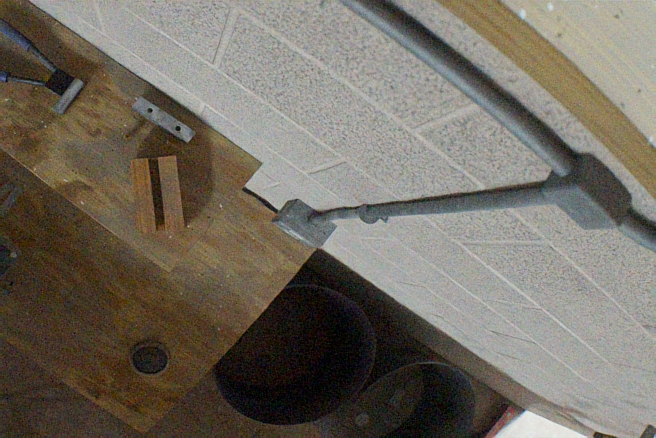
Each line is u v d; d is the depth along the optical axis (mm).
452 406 1449
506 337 903
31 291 1297
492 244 555
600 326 495
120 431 1981
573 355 677
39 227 1336
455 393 1449
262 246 1320
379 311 1972
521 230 464
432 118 418
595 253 380
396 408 1665
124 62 1007
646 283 340
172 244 957
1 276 1300
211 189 979
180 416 1997
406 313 1534
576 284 460
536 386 1169
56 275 1307
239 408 1367
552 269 479
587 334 551
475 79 311
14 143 1002
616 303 421
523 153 355
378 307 1869
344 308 1588
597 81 229
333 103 538
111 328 1275
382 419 1657
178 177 953
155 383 1239
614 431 973
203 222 965
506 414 1883
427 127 444
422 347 2041
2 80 1015
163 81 940
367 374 1371
